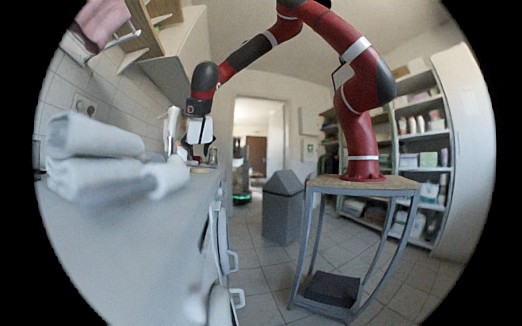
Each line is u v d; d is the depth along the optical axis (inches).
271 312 15.54
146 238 2.29
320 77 89.72
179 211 4.83
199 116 16.59
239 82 83.27
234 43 58.51
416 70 21.46
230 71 18.36
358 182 14.71
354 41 8.33
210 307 4.80
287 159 90.45
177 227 3.49
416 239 19.82
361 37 7.98
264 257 39.93
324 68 77.43
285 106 95.39
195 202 6.36
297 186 53.71
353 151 17.21
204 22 26.28
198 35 26.27
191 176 15.46
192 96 14.50
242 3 31.77
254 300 19.66
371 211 48.55
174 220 3.92
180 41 19.55
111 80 10.65
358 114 15.85
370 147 15.28
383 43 36.53
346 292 12.89
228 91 81.09
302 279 27.18
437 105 18.41
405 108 32.62
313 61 71.99
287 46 61.07
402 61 33.59
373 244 35.17
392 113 38.15
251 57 17.27
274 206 51.75
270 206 53.10
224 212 27.05
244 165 108.08
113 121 14.14
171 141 23.91
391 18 18.23
